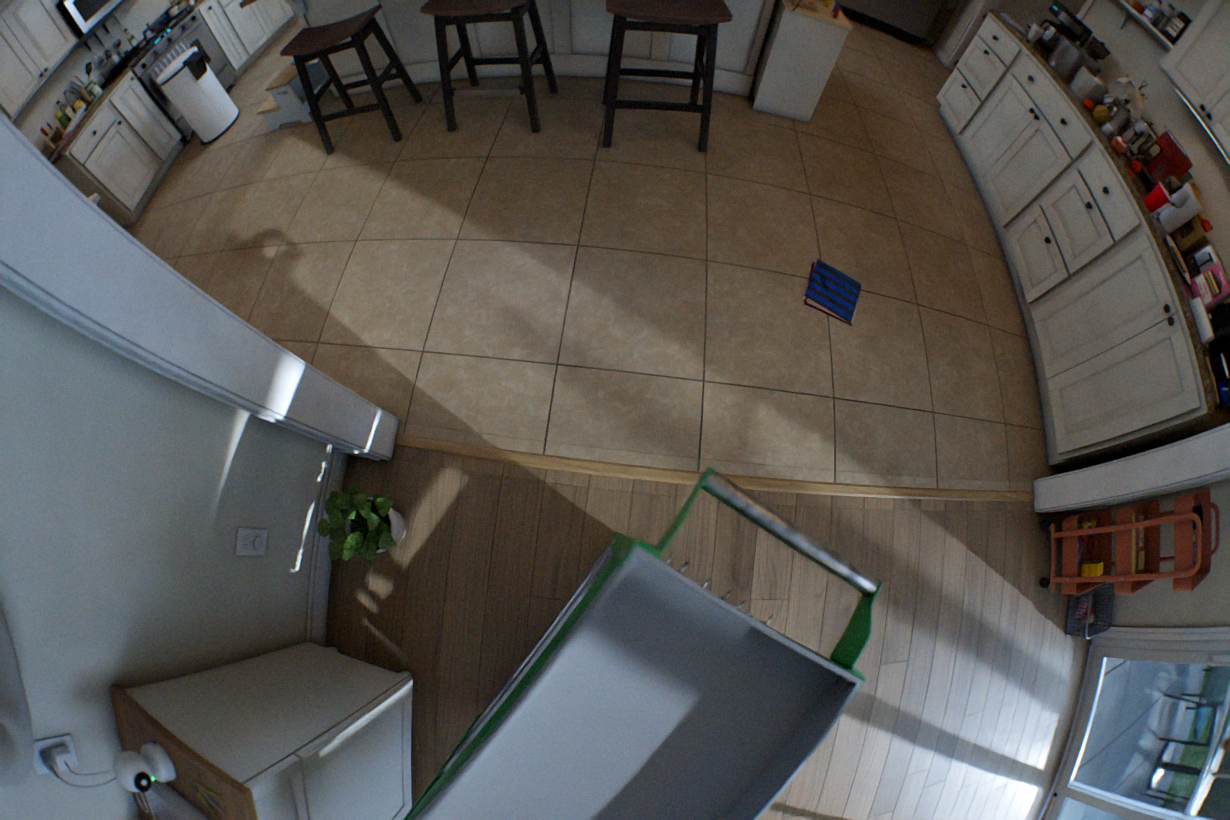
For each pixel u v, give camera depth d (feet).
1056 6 2.324
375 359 4.364
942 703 3.322
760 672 1.495
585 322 4.513
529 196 5.001
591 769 1.367
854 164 5.430
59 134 2.506
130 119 3.834
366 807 2.024
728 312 4.586
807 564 3.854
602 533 3.927
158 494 1.684
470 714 3.379
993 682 3.332
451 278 4.651
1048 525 3.724
